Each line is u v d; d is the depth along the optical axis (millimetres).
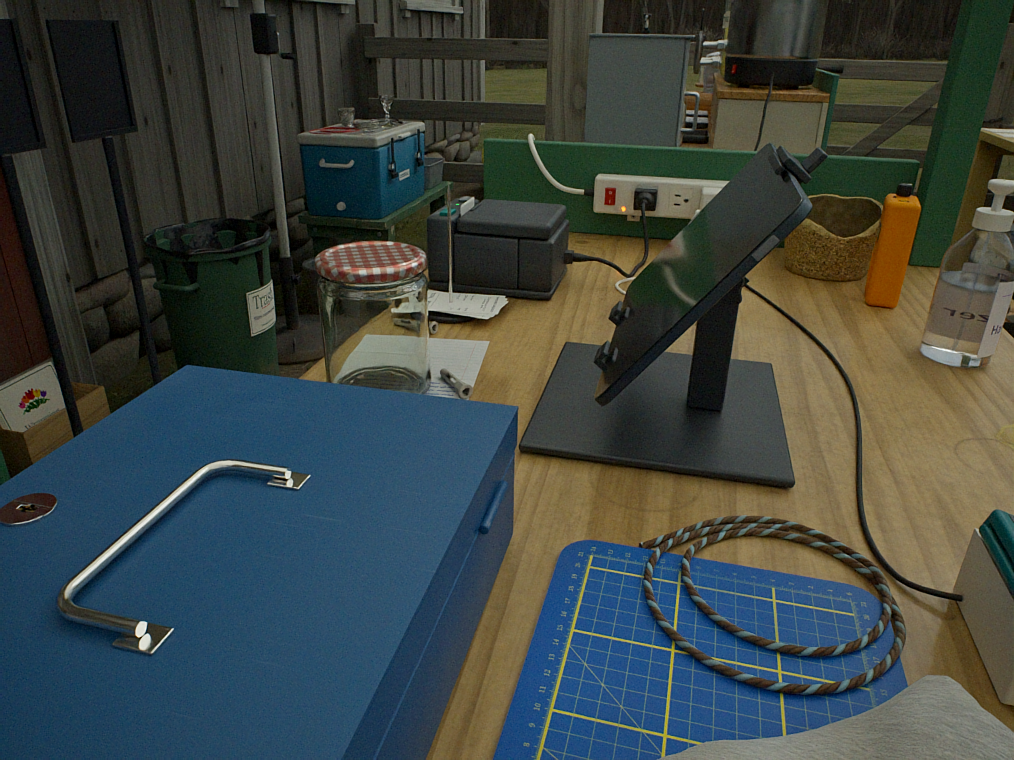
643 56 1215
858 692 334
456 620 323
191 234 2522
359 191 3238
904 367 675
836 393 624
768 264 972
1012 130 3368
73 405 1819
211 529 303
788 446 542
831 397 617
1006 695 328
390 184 3330
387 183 3295
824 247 888
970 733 253
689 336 737
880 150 3754
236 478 338
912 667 353
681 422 555
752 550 432
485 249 812
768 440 532
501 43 3908
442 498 326
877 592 401
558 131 1385
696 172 1031
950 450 540
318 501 322
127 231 1935
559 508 468
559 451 518
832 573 415
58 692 227
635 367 451
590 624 372
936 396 621
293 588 272
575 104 1358
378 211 3267
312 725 218
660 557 420
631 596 391
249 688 230
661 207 1031
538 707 325
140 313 2030
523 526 451
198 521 308
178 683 231
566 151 1062
